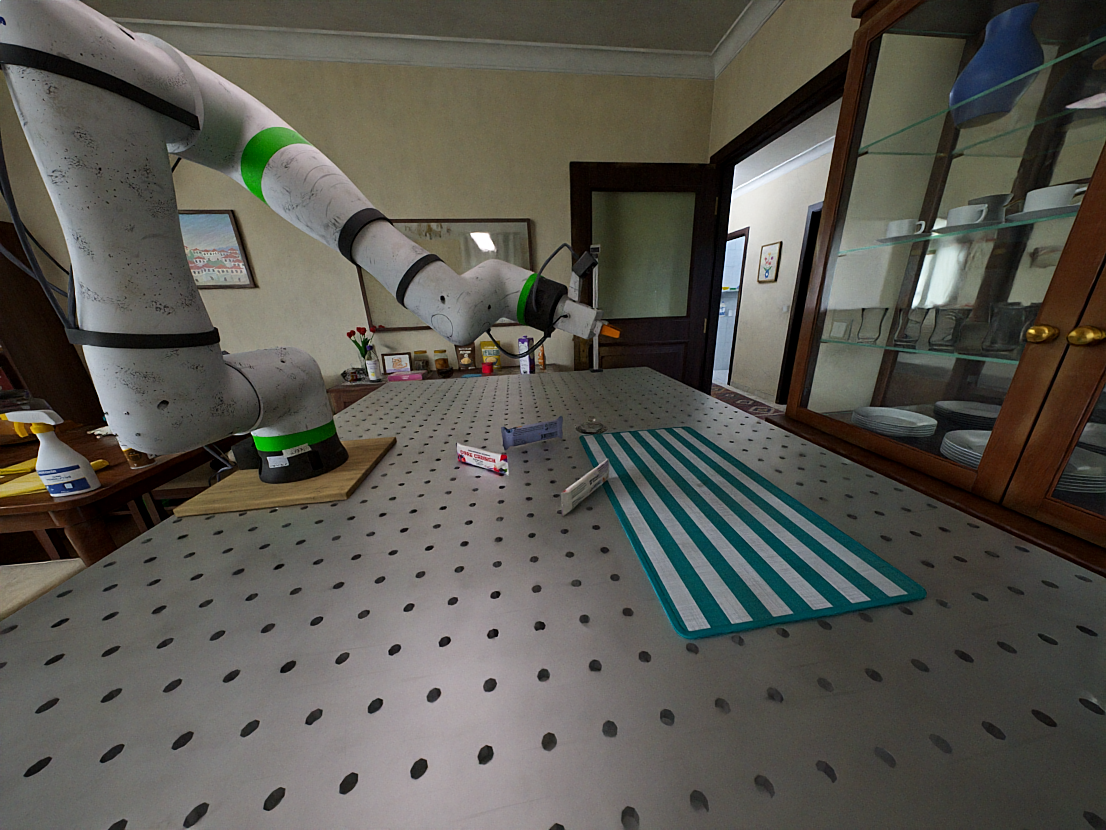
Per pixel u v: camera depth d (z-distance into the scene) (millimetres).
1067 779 240
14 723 294
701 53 1955
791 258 3705
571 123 2042
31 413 899
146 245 411
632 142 2115
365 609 394
